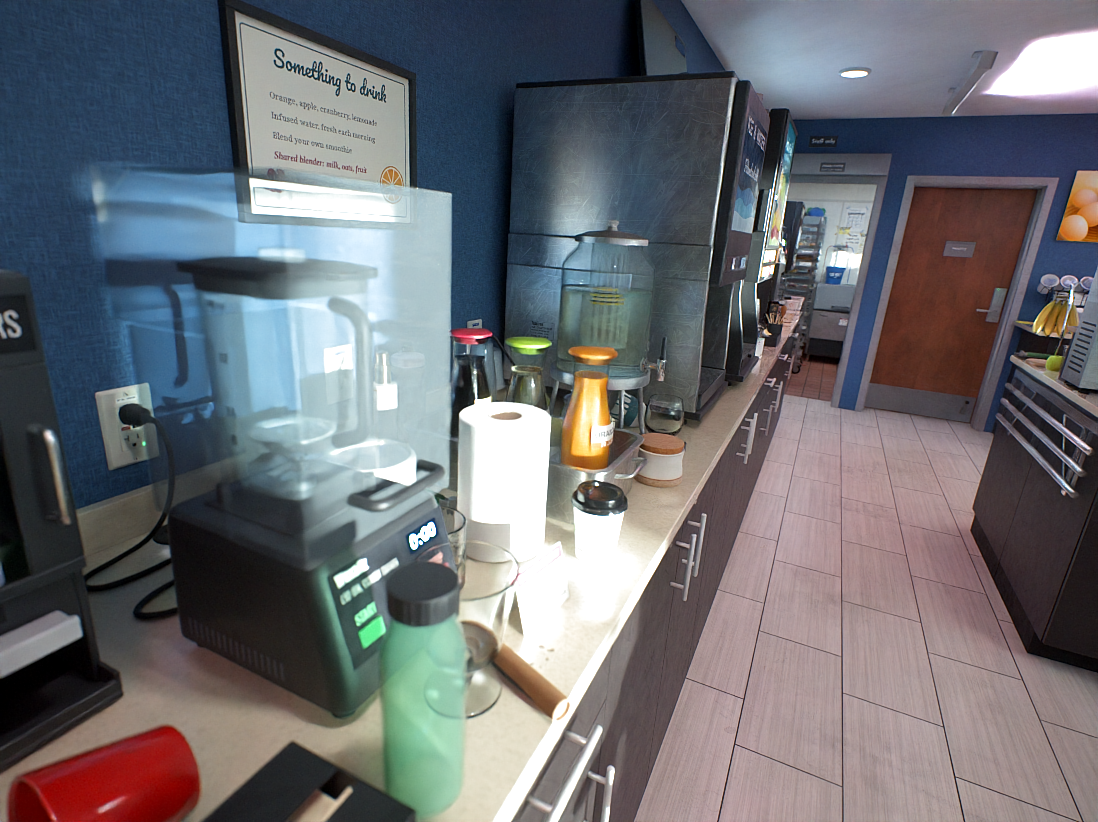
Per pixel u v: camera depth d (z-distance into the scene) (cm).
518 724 56.4
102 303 77.0
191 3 80.2
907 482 375.9
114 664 60.8
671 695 156.6
